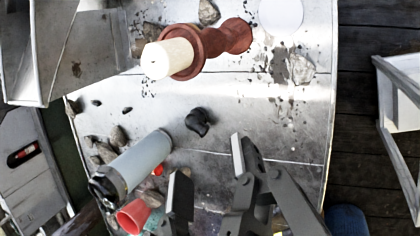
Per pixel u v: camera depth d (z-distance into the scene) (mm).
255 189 124
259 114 532
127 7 574
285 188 109
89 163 908
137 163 536
